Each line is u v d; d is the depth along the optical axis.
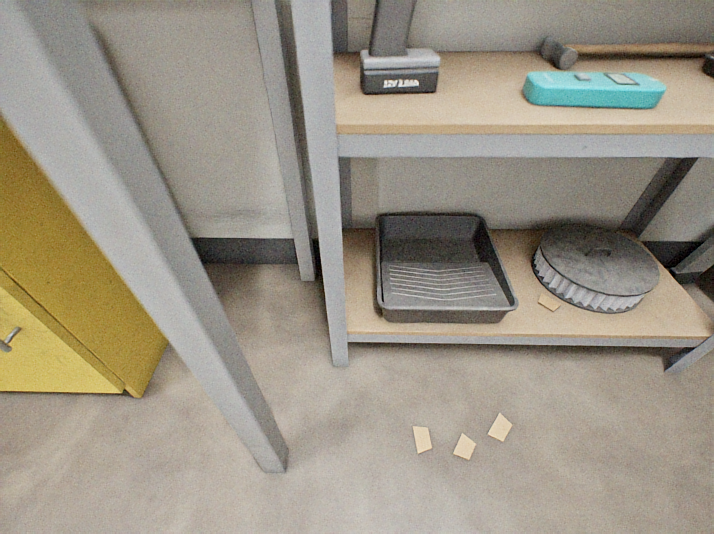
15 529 0.563
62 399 0.722
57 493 0.599
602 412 0.689
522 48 0.609
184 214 0.893
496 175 0.789
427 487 0.599
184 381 0.748
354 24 0.590
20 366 0.598
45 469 0.626
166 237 0.237
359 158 0.767
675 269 0.910
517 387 0.729
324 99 0.361
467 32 0.594
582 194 0.819
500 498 0.586
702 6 0.561
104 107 0.180
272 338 0.825
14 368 0.604
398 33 0.410
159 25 0.599
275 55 0.565
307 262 0.908
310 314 0.876
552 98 0.404
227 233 0.936
